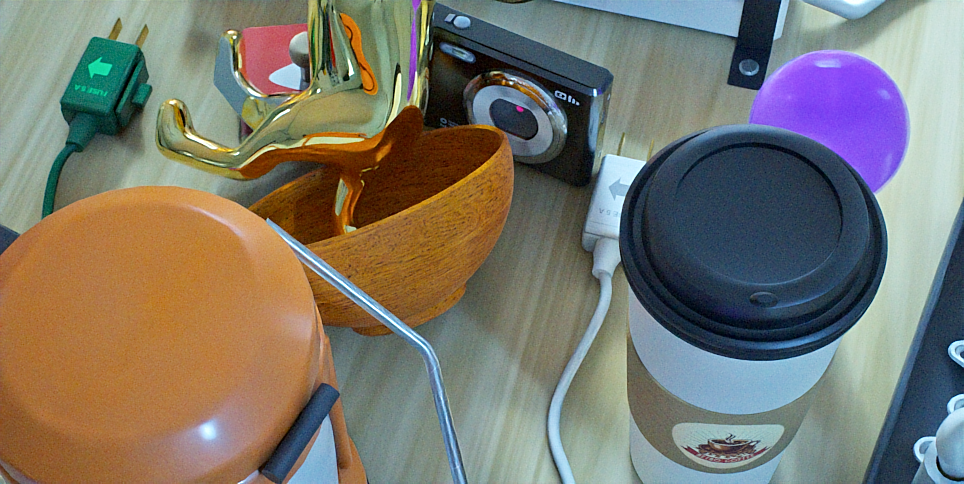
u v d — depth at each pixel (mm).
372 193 700
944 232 697
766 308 486
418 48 654
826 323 495
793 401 545
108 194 511
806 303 488
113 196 508
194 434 462
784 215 505
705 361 513
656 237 499
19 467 465
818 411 654
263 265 490
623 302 681
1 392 469
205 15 764
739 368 510
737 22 739
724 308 489
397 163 669
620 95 737
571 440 649
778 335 494
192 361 472
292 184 692
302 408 487
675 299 500
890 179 612
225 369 470
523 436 650
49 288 485
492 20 760
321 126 653
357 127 651
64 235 495
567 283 686
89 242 493
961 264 683
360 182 672
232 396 467
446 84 701
